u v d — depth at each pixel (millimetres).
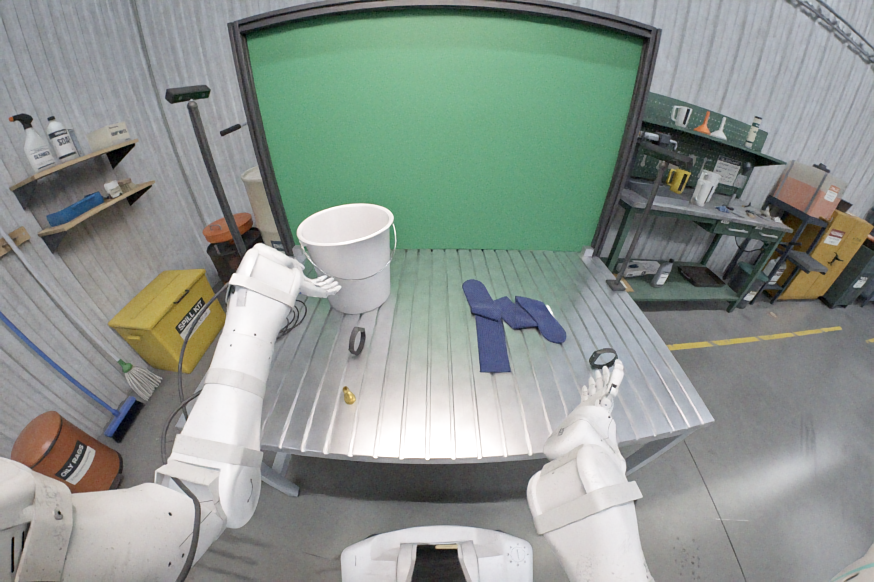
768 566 556
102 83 899
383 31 644
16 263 631
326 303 869
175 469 200
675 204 1306
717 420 1154
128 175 1229
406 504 989
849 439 822
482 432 545
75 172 879
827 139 1256
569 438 301
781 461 883
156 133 1370
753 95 1233
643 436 506
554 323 791
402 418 579
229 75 1324
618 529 188
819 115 1151
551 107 783
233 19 1109
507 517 940
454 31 648
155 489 152
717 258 2171
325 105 778
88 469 716
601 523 195
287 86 727
